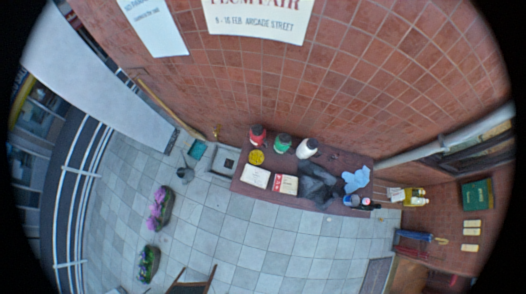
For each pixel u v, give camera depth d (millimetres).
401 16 128
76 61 293
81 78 372
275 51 349
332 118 566
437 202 742
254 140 709
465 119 176
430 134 359
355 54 270
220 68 467
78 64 315
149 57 445
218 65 453
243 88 554
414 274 771
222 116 874
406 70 226
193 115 994
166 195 1220
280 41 313
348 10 180
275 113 674
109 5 165
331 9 193
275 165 788
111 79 616
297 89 474
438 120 277
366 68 290
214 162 1547
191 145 1605
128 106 857
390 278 865
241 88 557
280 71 418
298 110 594
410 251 769
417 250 691
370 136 582
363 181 721
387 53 221
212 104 753
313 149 641
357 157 806
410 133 426
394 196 969
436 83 189
